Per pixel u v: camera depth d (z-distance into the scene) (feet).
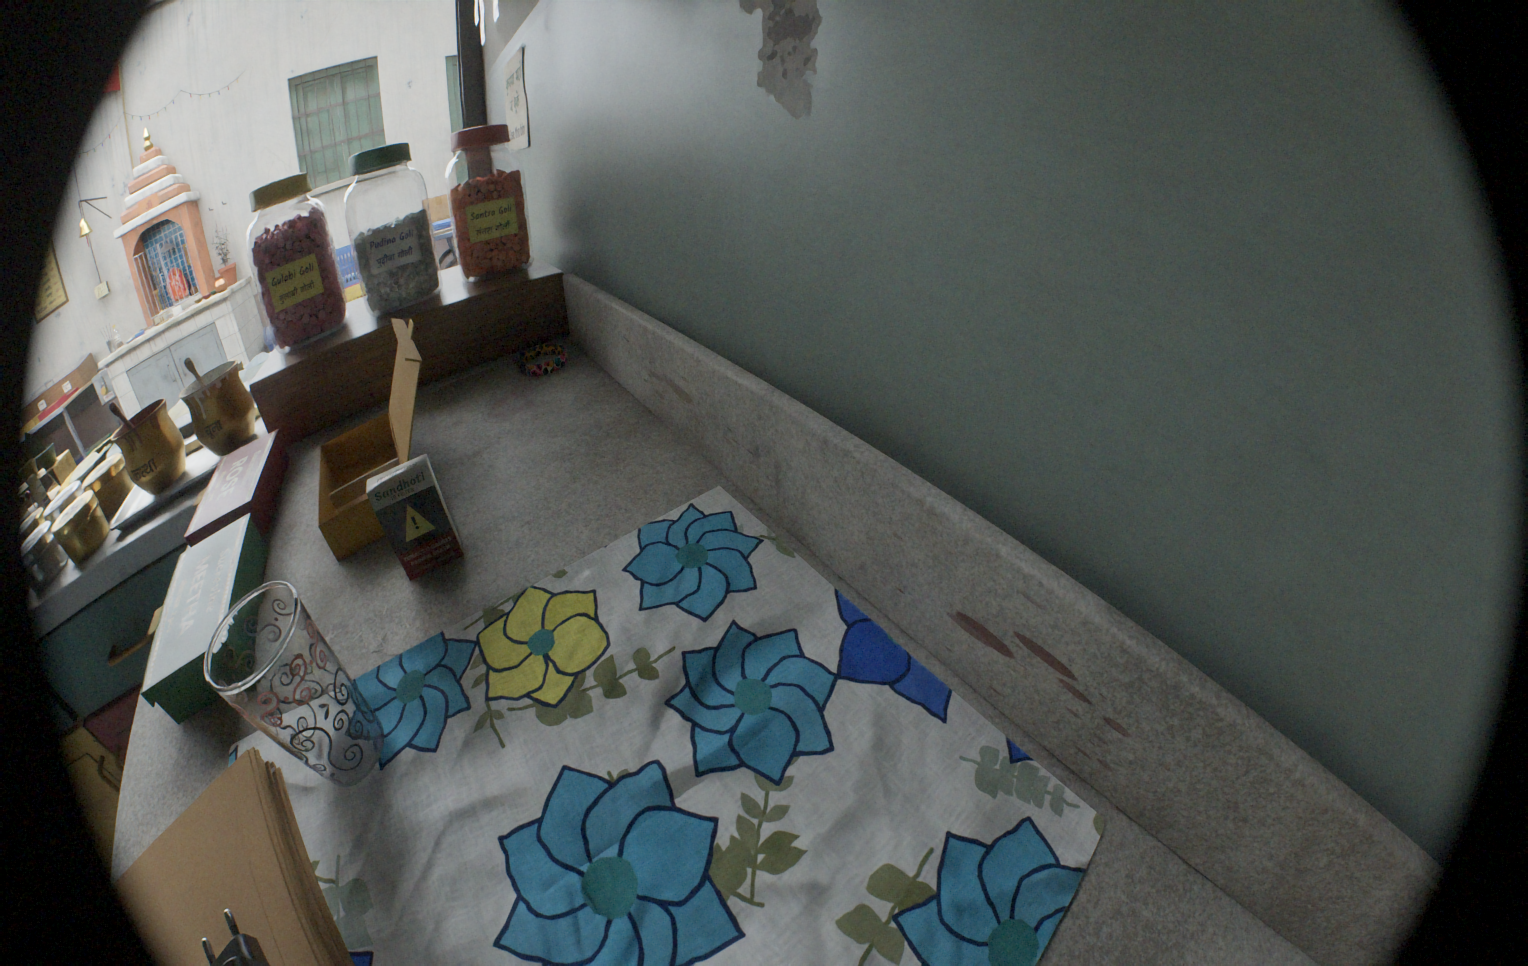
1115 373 0.532
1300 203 0.268
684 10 0.887
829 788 0.650
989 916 0.482
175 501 0.954
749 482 1.163
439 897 0.437
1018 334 0.632
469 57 2.500
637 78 1.137
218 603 0.583
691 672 0.801
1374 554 0.277
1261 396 0.377
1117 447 0.561
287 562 0.863
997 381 0.688
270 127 5.819
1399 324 0.207
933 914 0.494
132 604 0.763
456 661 0.752
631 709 0.734
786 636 0.873
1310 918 0.268
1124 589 0.606
